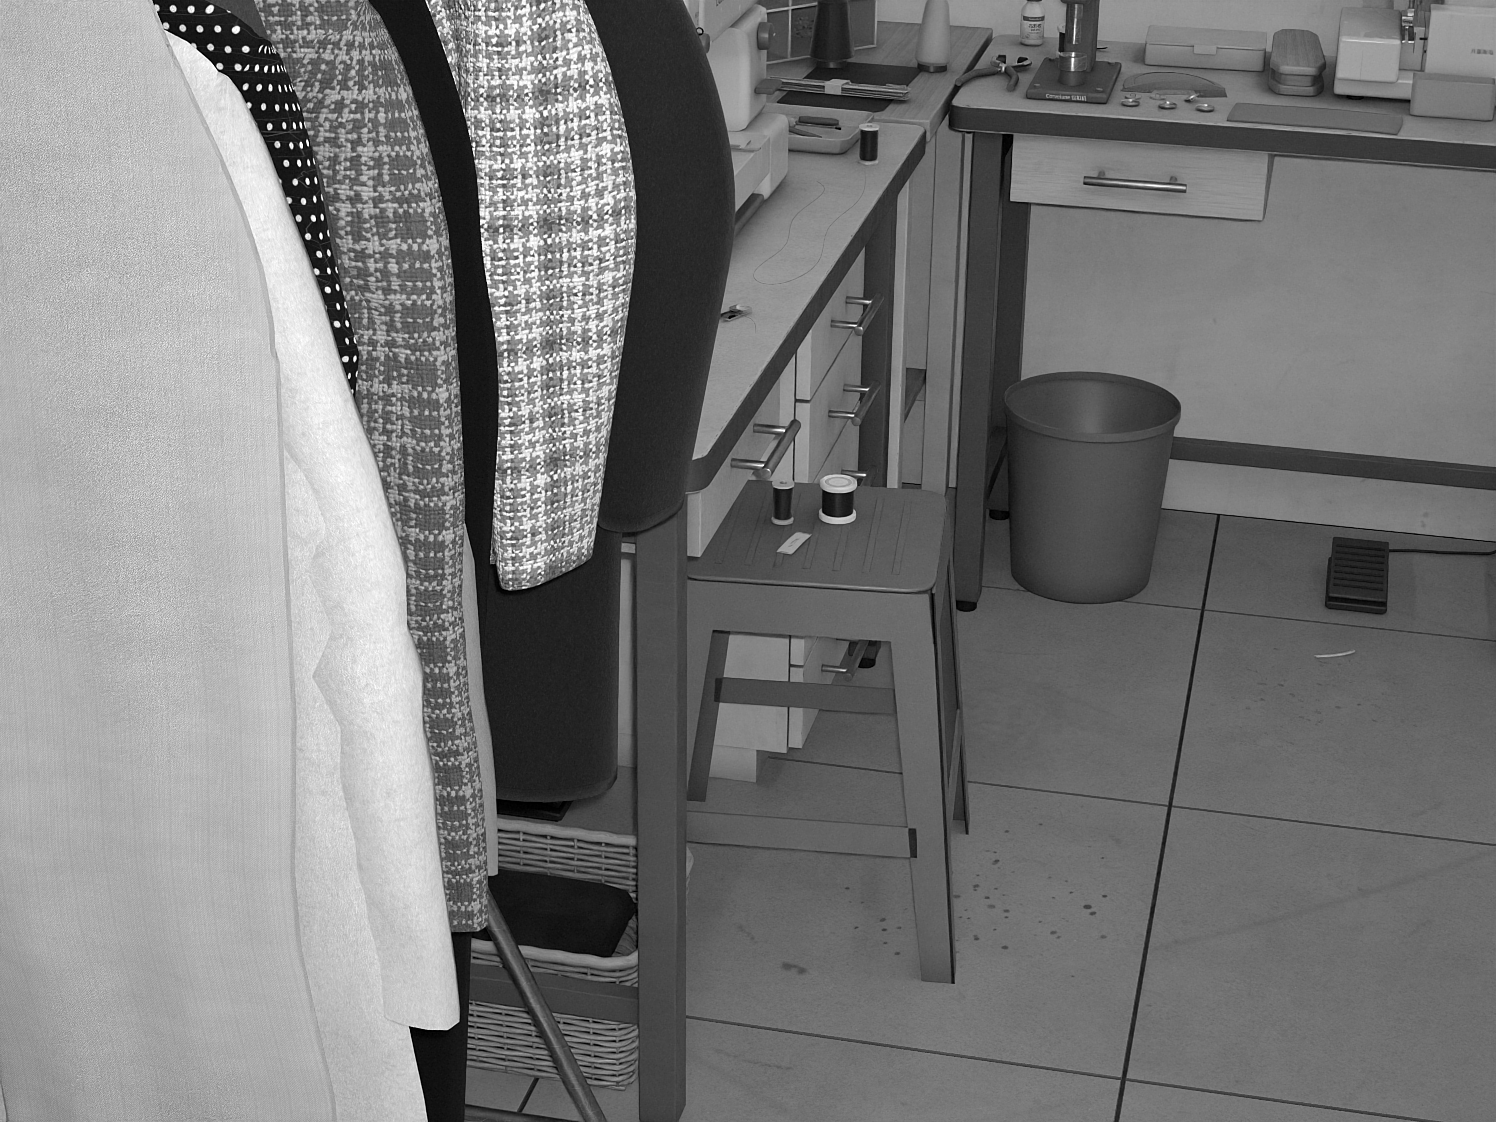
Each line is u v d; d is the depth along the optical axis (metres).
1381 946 2.939
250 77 1.365
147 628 1.408
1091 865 3.099
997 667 3.587
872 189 3.039
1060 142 3.432
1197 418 4.043
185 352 1.334
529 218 1.692
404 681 1.424
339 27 1.422
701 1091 2.671
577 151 1.690
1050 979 2.871
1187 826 3.187
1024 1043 2.757
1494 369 3.902
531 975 2.426
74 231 1.322
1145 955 2.923
